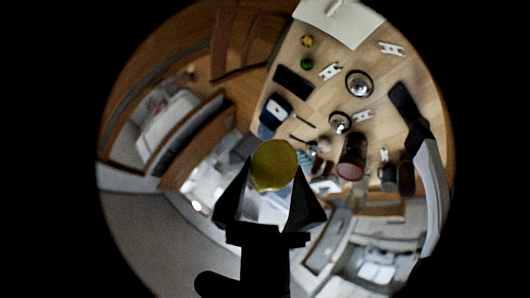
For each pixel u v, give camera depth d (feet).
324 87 0.893
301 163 2.294
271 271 0.234
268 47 2.311
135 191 2.307
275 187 0.437
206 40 1.692
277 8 0.868
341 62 0.584
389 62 0.270
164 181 3.759
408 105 0.371
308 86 0.959
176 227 3.958
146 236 1.485
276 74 1.023
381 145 0.900
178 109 6.829
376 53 0.299
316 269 5.961
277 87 1.209
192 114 4.417
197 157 5.990
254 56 2.804
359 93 0.610
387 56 0.241
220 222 0.253
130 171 1.807
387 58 0.256
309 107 1.203
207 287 0.179
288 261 0.292
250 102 5.104
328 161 1.701
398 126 0.602
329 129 1.274
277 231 0.281
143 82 0.907
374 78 0.496
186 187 9.128
